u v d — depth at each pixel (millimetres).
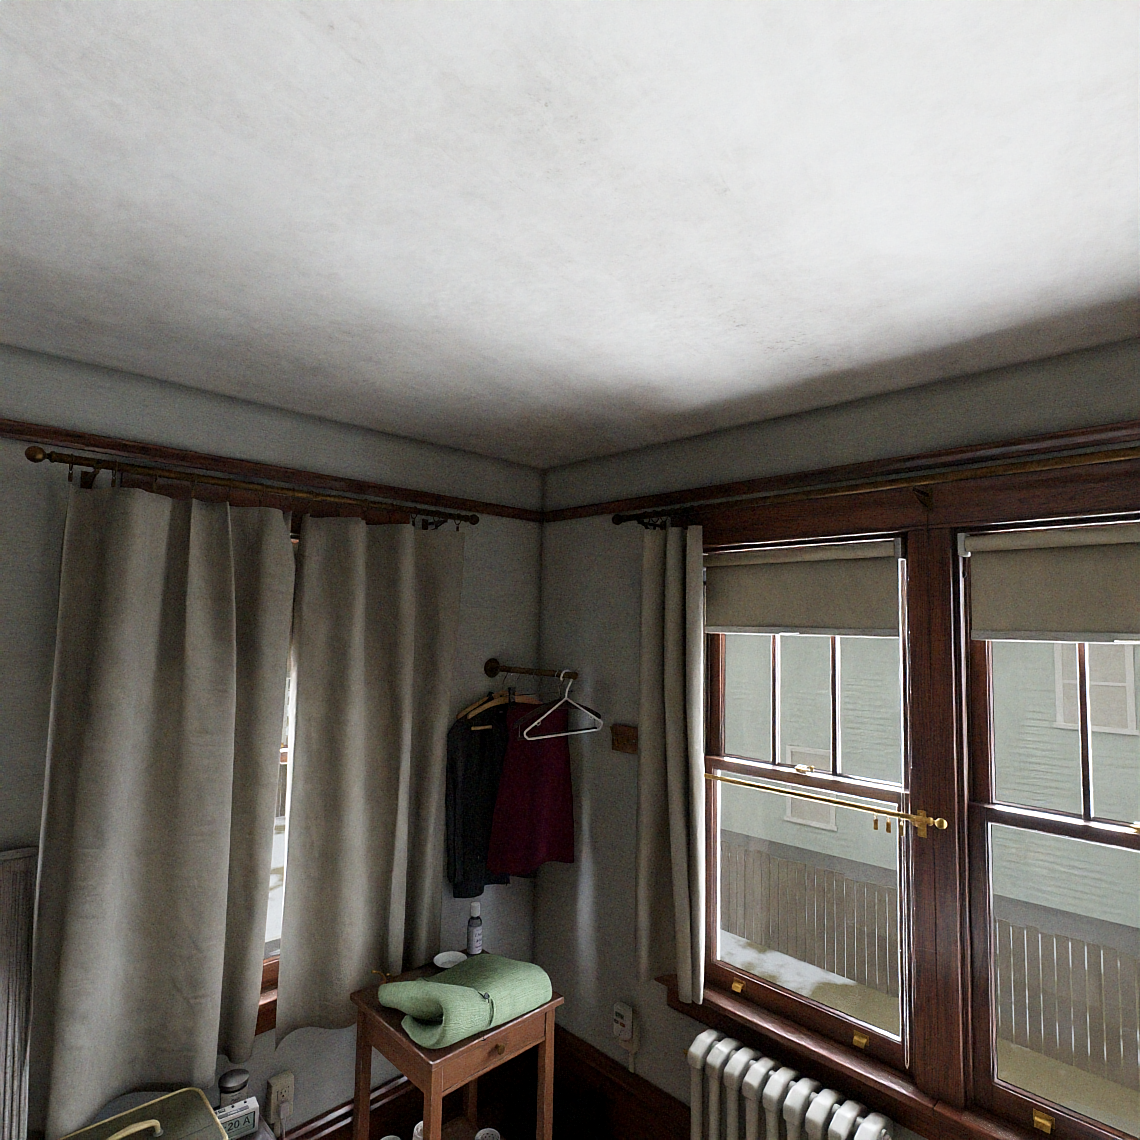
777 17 776
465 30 801
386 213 1163
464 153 1011
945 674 1822
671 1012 2399
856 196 1094
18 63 861
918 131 949
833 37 801
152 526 1859
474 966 2128
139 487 1941
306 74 870
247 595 2052
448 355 1777
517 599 2933
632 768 2594
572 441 2587
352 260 1317
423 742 2429
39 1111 1649
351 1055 2338
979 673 1849
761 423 2290
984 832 1777
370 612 2365
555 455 2806
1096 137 954
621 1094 2509
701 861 2168
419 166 1042
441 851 2476
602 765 2704
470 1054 1887
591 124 948
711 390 2002
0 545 1739
